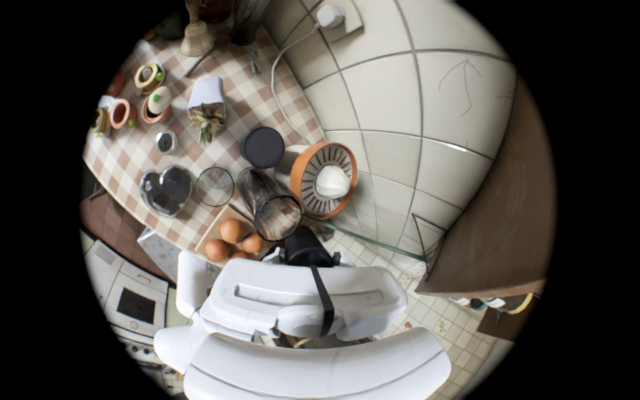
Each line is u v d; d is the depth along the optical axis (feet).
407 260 2.096
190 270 0.799
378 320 0.210
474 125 0.227
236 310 0.203
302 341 1.078
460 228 0.529
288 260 0.498
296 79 0.771
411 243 1.535
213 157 0.672
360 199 1.815
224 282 0.272
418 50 0.179
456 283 0.286
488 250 0.169
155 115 0.223
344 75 0.552
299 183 0.640
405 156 0.749
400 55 0.257
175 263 0.848
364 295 0.313
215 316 0.184
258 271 0.360
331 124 1.049
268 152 0.597
